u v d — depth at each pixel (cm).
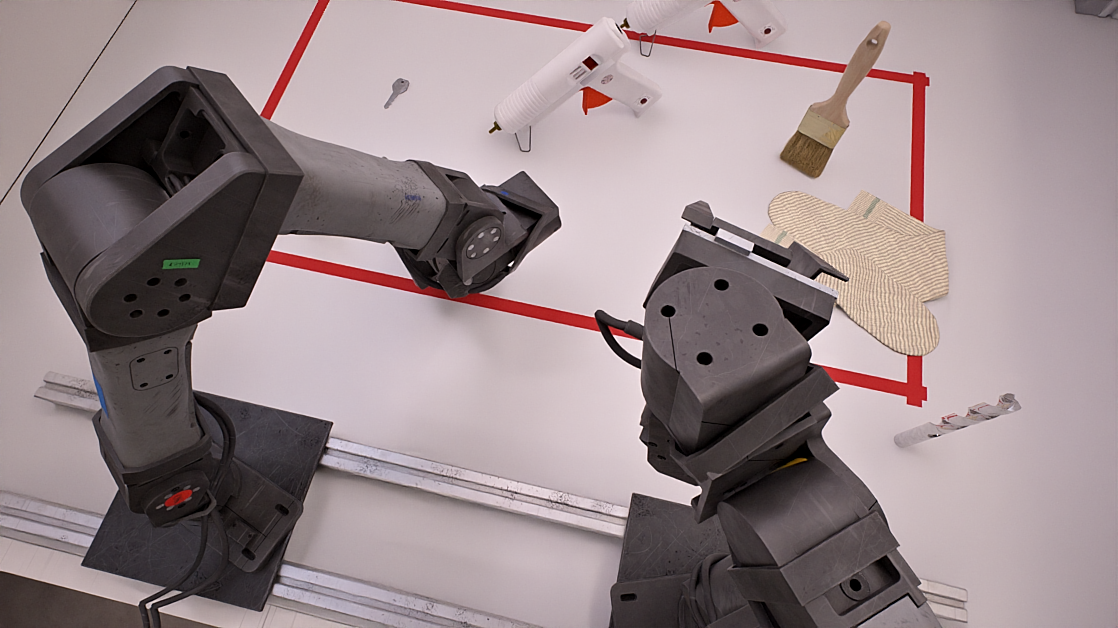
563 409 67.7
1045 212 76.7
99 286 28.9
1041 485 64.3
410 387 68.8
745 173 79.3
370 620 57.3
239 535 57.8
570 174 79.5
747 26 83.4
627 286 73.4
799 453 31.1
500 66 86.4
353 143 81.6
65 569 62.3
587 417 67.4
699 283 27.4
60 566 62.4
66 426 67.5
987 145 80.6
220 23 89.8
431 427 67.1
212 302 34.6
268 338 71.2
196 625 140.5
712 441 27.8
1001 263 74.1
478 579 61.3
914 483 64.5
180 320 34.0
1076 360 69.4
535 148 81.1
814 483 28.1
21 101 78.4
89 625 140.8
